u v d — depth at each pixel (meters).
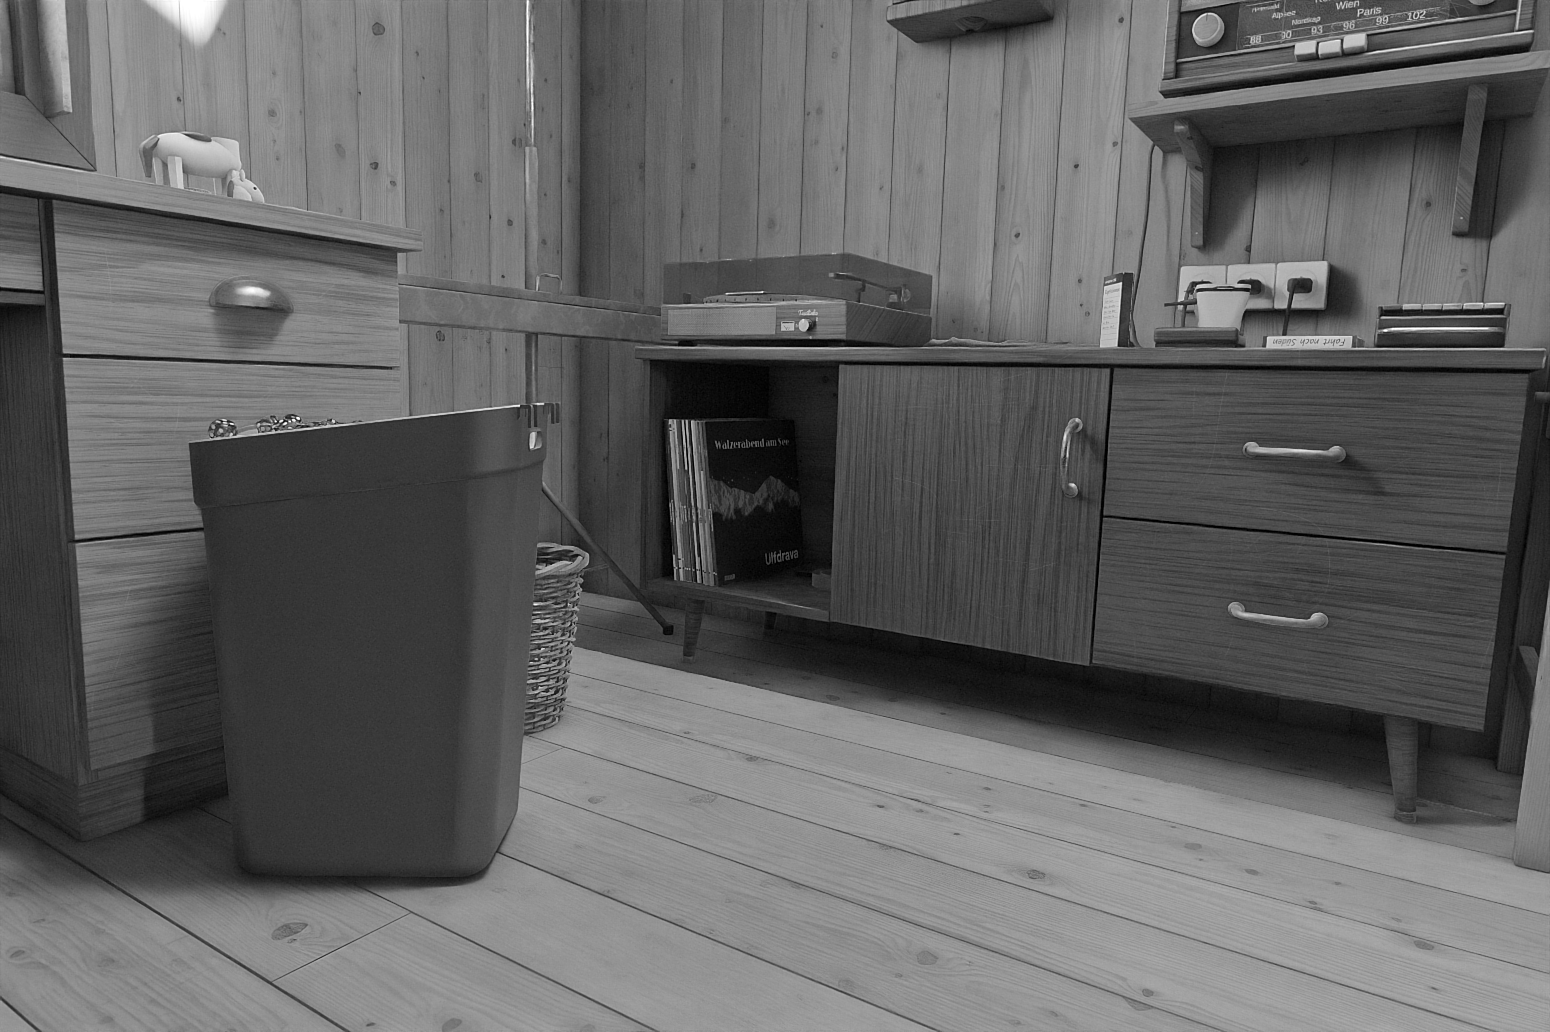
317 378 1.282
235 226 1.187
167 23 1.665
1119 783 1.420
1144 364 1.374
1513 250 1.483
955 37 1.921
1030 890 1.105
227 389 1.187
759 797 1.333
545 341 2.442
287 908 1.021
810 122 2.112
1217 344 1.360
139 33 1.631
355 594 1.016
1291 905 1.088
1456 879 1.160
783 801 1.322
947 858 1.174
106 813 1.169
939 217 1.974
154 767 1.209
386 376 1.367
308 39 1.870
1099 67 1.780
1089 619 1.460
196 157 1.304
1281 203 1.643
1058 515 1.471
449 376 2.213
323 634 1.022
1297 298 1.605
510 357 2.354
